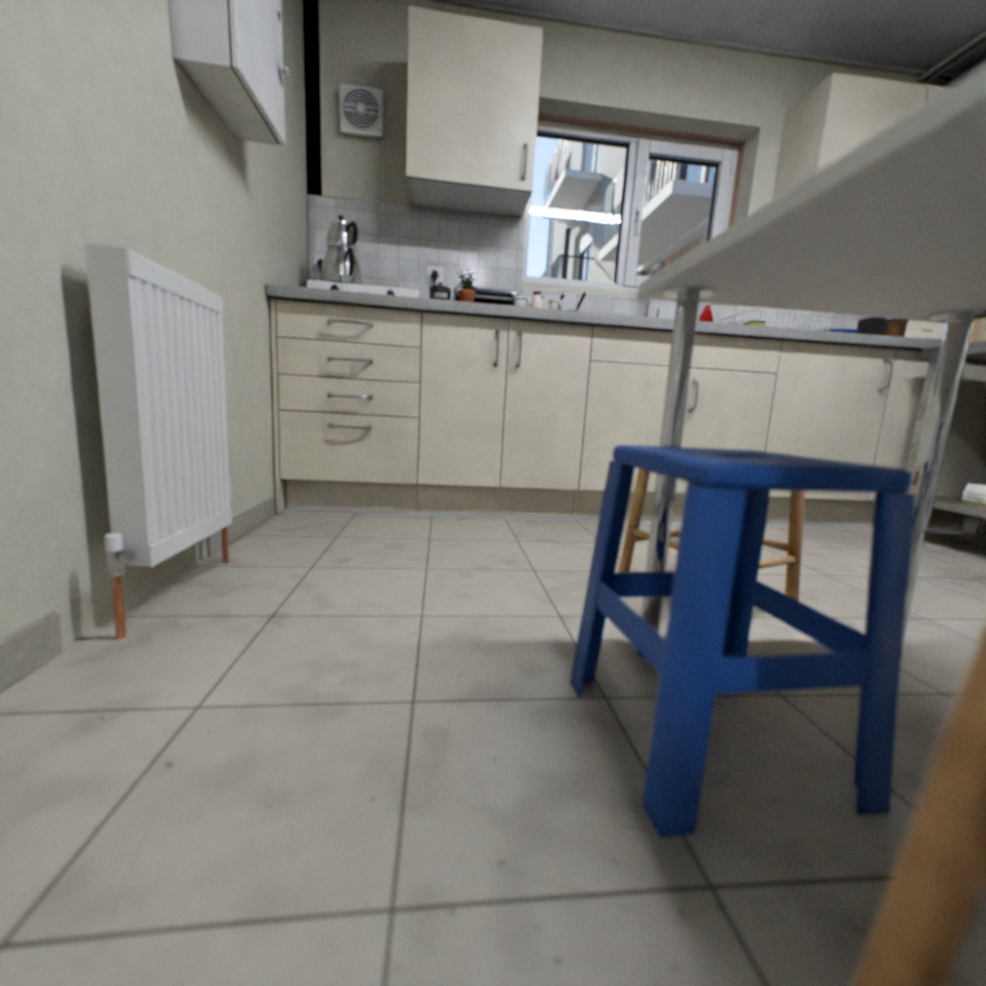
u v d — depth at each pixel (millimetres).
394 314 1914
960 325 934
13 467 781
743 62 2442
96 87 940
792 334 2083
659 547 937
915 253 636
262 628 1012
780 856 550
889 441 2272
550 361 2019
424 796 602
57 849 513
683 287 839
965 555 1983
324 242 2348
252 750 664
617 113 2453
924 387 2139
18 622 801
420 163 2064
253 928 446
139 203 1073
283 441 1948
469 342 1966
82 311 915
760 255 669
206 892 476
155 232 1133
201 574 1294
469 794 609
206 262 1372
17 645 788
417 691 819
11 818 547
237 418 1608
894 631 594
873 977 281
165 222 1171
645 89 2409
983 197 481
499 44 2023
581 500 2211
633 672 920
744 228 605
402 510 2120
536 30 2031
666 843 557
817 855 555
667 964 436
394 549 1609
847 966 446
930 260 659
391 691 815
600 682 879
